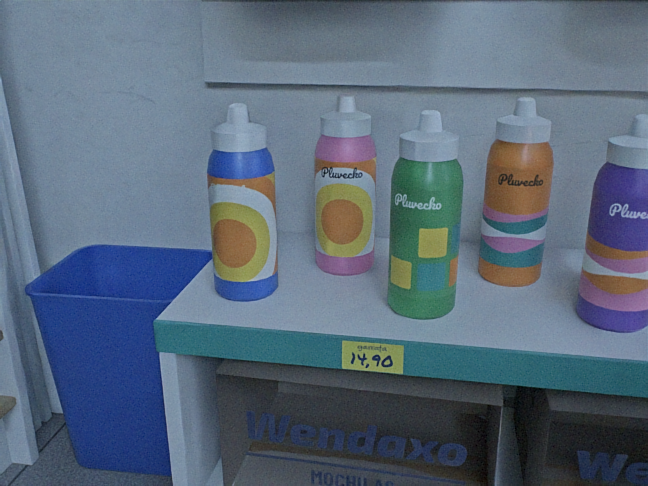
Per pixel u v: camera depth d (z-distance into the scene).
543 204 0.715
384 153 0.862
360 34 0.795
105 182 0.949
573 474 0.812
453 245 0.651
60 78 0.906
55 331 0.823
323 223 0.759
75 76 0.902
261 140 0.667
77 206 0.971
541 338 0.634
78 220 0.979
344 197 0.738
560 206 0.845
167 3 0.845
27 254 0.928
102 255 0.958
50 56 0.898
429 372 0.632
